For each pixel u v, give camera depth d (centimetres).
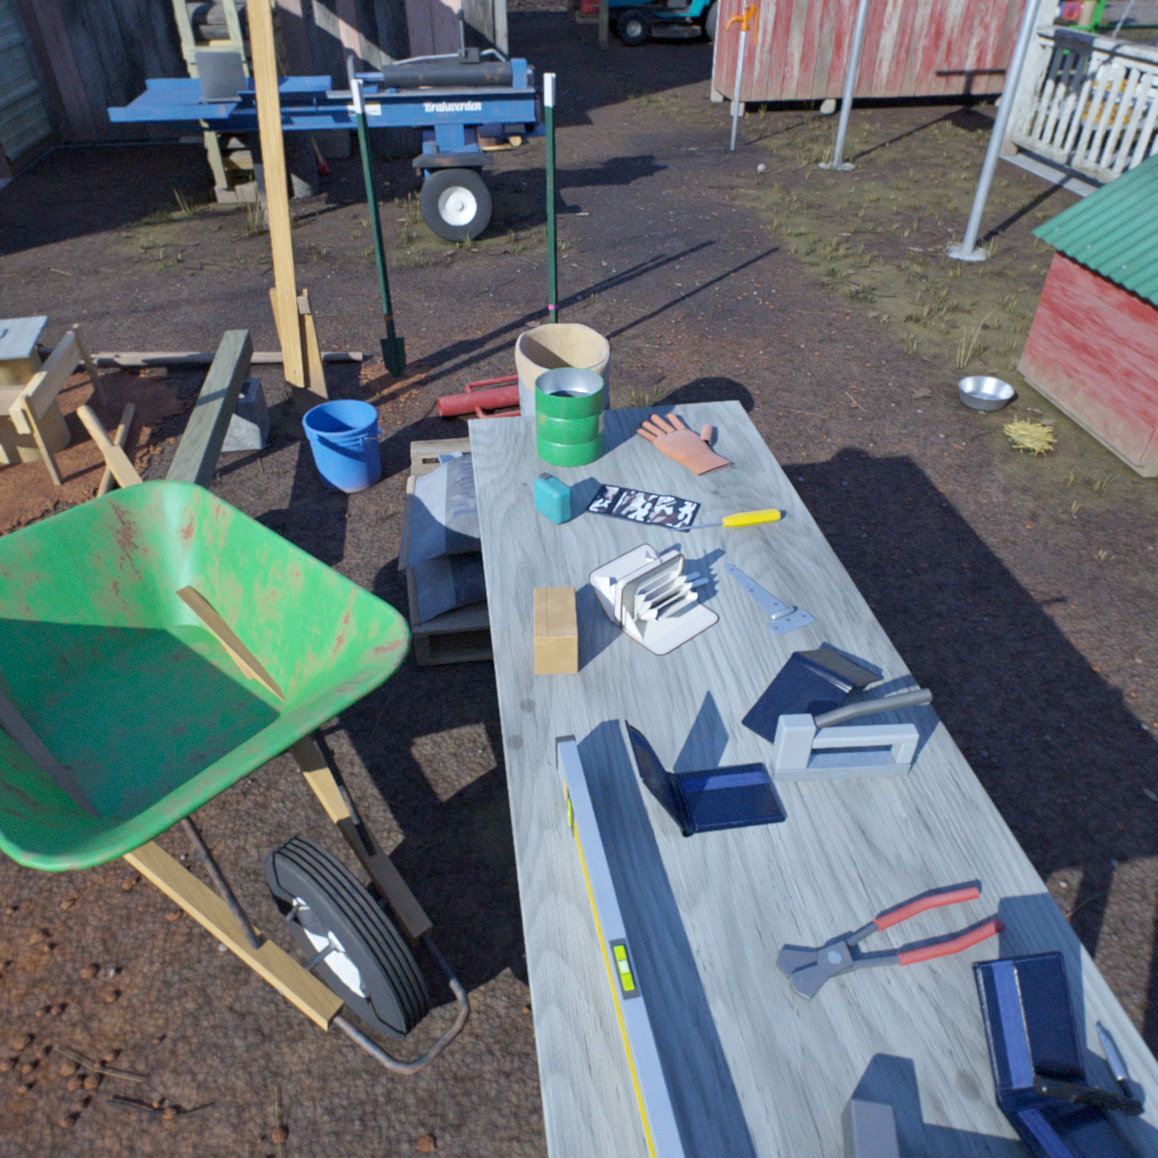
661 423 179.5
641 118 776.8
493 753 212.7
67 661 181.0
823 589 140.2
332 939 152.6
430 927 154.7
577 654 123.2
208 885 184.9
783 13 736.5
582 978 90.7
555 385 171.8
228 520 184.0
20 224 540.2
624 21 1089.0
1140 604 256.0
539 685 123.6
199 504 190.4
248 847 192.1
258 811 199.5
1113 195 324.0
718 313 428.3
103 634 185.6
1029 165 644.5
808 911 96.5
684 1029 86.6
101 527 187.4
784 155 672.0
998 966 82.8
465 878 186.2
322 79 509.5
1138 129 740.8
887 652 128.8
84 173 634.1
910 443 329.3
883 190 596.8
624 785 110.0
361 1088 153.8
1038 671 234.3
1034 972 82.9
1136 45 539.5
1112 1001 88.7
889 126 750.2
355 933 137.8
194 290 453.1
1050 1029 82.0
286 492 303.7
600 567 135.5
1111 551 276.2
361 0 666.4
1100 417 320.8
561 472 168.0
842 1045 85.4
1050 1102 80.4
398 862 189.2
